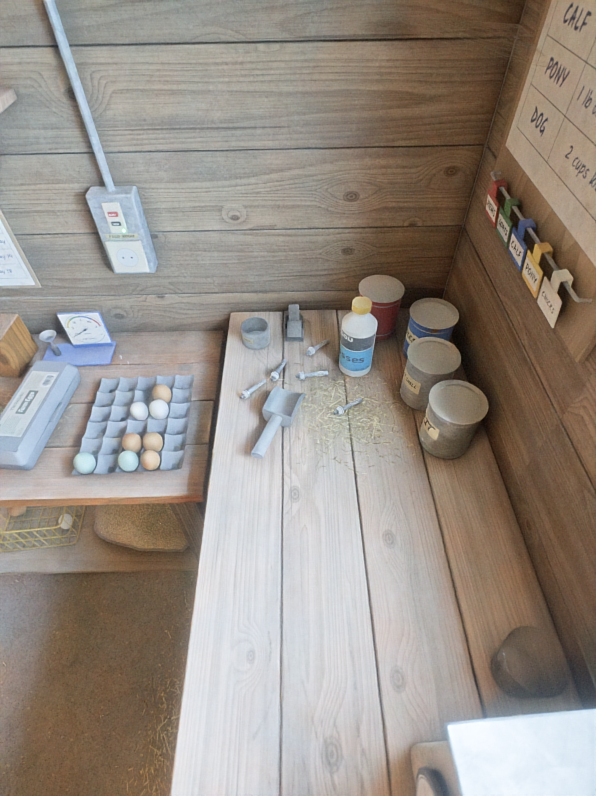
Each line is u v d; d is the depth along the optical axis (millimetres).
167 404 1121
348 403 1047
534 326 786
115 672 1467
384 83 878
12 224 1084
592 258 608
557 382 721
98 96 886
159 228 1099
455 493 895
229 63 849
